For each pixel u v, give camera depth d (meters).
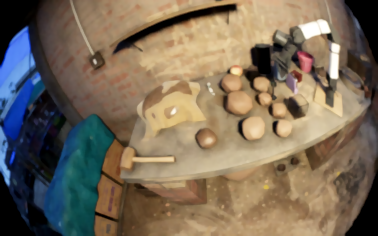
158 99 0.734
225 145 0.560
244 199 0.986
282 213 0.732
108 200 0.978
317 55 0.742
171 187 0.723
